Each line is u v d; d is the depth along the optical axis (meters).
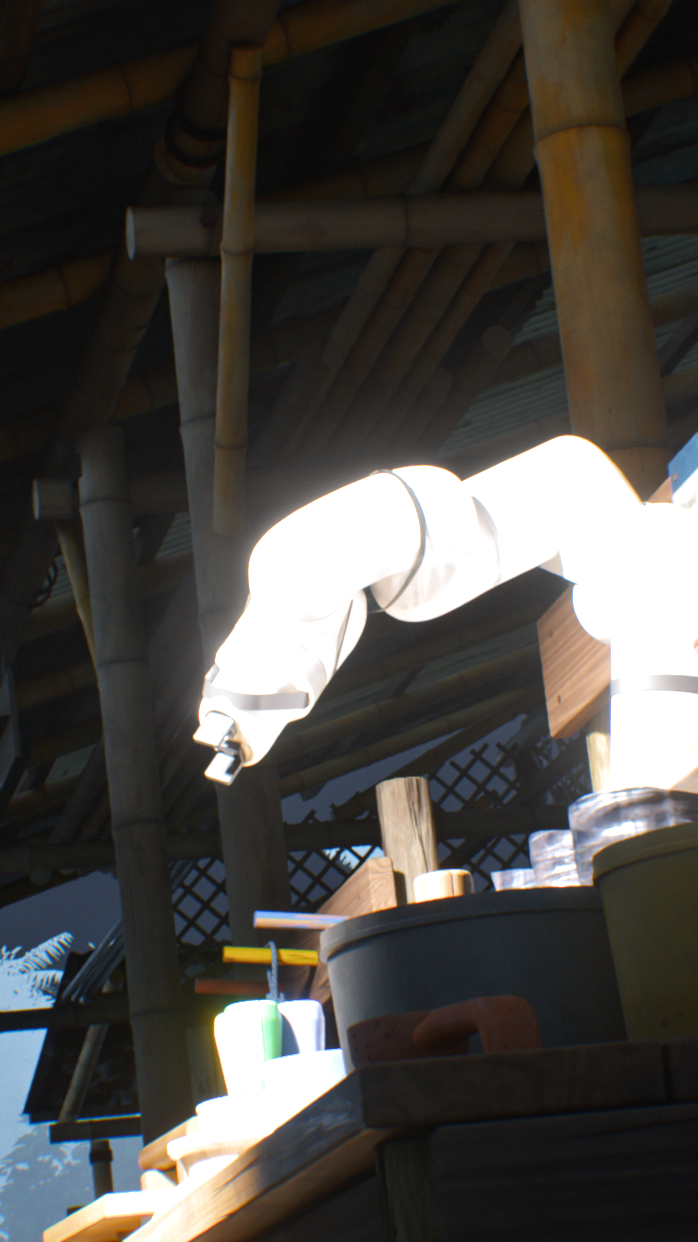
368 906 3.332
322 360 6.844
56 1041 15.551
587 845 2.084
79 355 7.605
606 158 3.650
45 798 12.059
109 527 7.135
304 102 6.603
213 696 2.600
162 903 6.979
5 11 5.144
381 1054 1.694
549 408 9.993
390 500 2.633
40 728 8.593
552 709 3.286
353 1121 1.587
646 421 3.588
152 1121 6.884
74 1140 16.194
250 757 2.634
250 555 5.856
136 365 7.865
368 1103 1.565
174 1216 2.119
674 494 2.871
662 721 2.564
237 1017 2.321
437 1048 1.688
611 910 1.709
